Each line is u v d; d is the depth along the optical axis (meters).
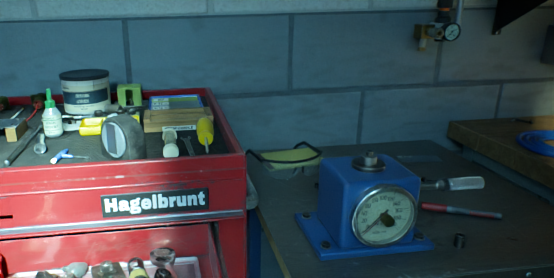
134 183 0.587
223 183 0.605
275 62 1.069
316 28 1.056
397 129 1.171
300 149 1.108
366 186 0.636
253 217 1.147
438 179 0.934
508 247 0.687
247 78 1.072
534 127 1.103
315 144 1.154
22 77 1.001
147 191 0.594
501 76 1.162
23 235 0.572
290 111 1.115
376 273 0.631
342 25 1.062
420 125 1.176
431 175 0.954
